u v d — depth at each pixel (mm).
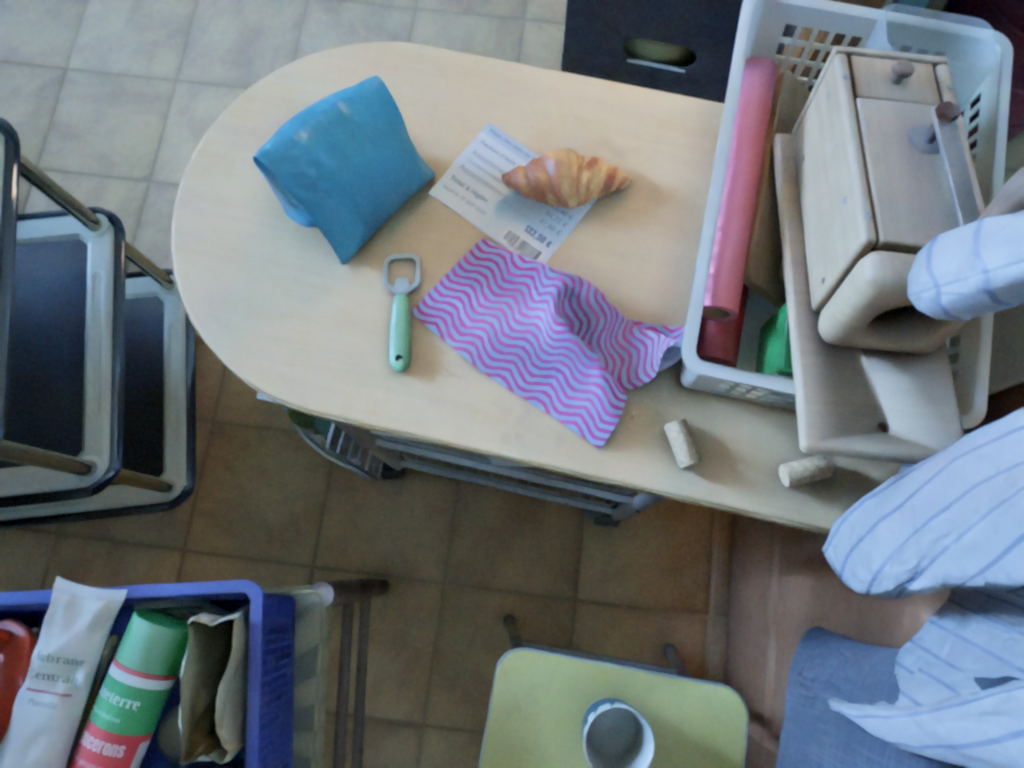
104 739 751
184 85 1711
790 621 1120
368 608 1278
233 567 1456
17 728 746
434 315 764
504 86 829
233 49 1733
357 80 831
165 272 1408
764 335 733
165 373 1405
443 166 806
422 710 1393
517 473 1145
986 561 477
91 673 774
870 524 610
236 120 820
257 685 785
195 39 1740
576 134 815
